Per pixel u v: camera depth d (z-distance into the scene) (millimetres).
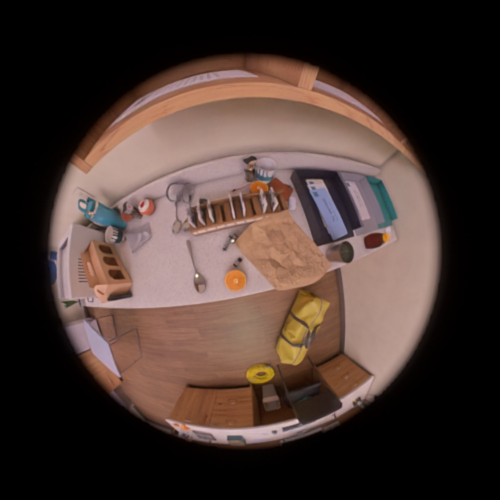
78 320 785
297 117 253
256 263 442
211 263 444
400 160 245
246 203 414
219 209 411
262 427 384
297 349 900
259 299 1287
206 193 483
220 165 418
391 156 297
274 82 52
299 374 1118
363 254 447
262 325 1244
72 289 189
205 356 1176
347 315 1103
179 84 59
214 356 1179
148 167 331
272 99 191
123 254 447
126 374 999
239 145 375
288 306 1273
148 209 427
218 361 1168
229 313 1265
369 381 407
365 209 474
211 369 1144
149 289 427
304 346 904
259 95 66
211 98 63
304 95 60
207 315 1259
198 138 301
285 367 1147
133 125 55
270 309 1270
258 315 1261
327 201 465
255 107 220
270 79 55
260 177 437
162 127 208
